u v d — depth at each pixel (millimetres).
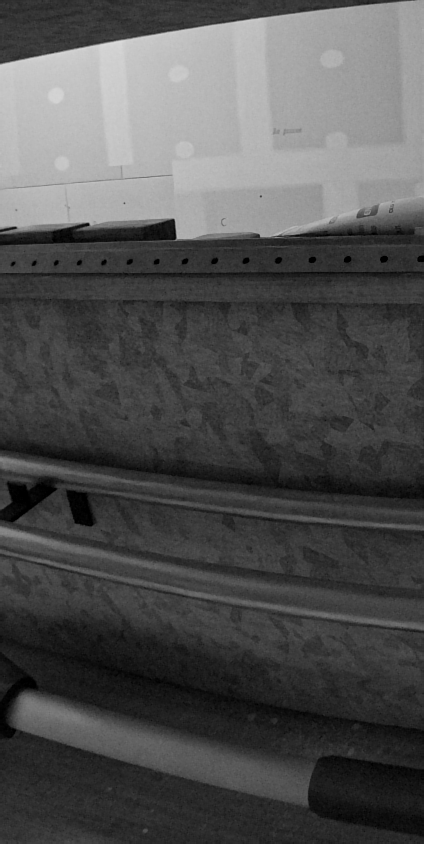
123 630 646
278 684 614
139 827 479
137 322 550
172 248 543
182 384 553
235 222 2263
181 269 528
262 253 522
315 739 579
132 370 562
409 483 528
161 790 515
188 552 596
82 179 2362
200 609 611
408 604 378
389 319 501
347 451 533
